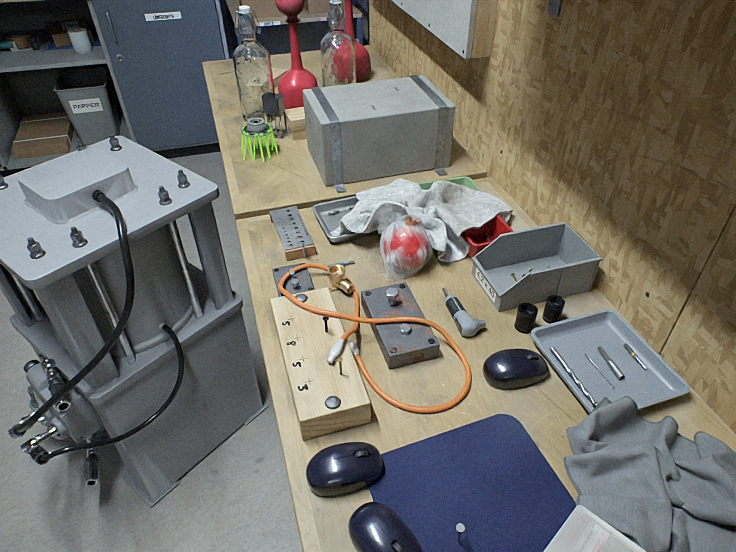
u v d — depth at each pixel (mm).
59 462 1675
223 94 1609
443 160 1262
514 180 1155
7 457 1690
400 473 685
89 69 3054
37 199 1166
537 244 986
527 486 672
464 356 824
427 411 752
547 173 1033
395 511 648
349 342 857
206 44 2757
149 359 1341
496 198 1114
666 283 798
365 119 1139
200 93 2894
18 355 2002
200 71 2827
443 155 1251
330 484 650
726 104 653
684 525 635
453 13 1151
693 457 704
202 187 1276
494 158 1221
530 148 1073
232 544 1485
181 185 1272
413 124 1180
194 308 1428
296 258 1017
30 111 3276
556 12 913
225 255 2448
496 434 728
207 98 2920
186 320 1429
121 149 1420
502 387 782
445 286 958
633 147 808
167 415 1466
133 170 1337
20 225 1159
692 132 705
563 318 897
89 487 1613
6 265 1066
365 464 664
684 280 765
